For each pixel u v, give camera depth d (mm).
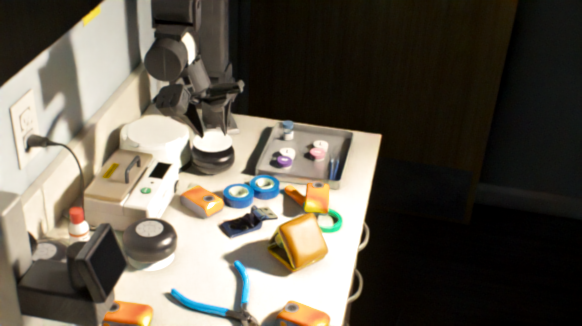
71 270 916
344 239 1362
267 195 1448
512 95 2811
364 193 1488
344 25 2626
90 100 1479
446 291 2613
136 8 1643
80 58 1408
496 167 2978
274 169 1538
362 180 1527
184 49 1233
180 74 1289
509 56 2737
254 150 1604
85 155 1440
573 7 2604
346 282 1264
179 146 1505
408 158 2835
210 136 1532
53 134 1346
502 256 2789
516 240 2874
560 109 2802
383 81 2699
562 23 2639
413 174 2864
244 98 2930
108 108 1521
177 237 1282
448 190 2864
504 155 2944
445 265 2730
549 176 2952
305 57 2723
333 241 1356
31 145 1241
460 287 2633
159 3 1224
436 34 2566
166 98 1251
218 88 1316
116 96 1566
